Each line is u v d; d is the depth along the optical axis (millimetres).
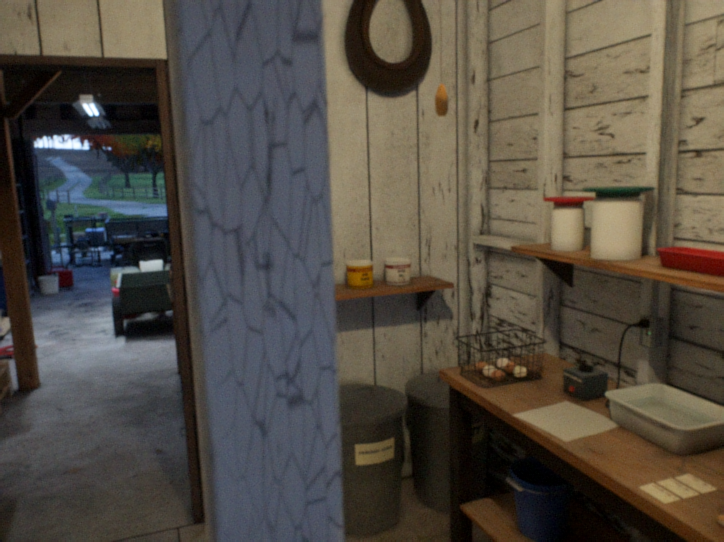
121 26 2590
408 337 3266
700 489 1538
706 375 2064
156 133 10236
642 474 1624
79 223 12457
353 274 2922
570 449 1780
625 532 2493
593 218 2074
